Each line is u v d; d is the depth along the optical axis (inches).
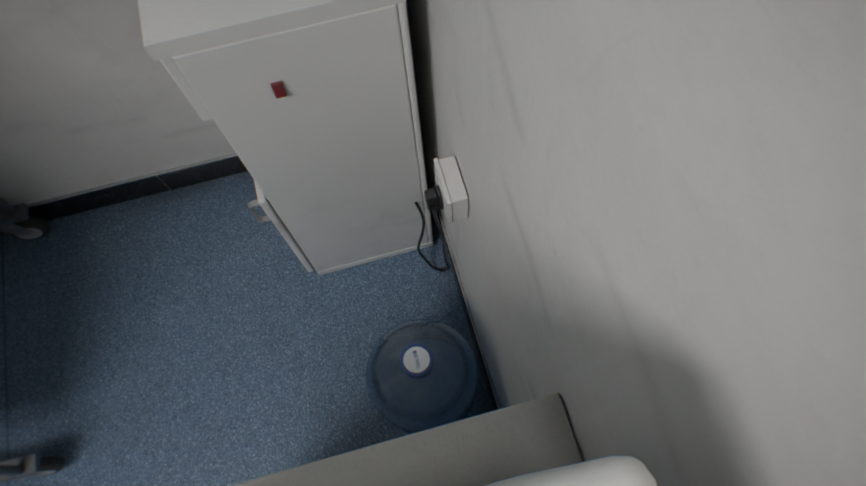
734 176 9.78
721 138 9.85
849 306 7.98
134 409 61.67
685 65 10.32
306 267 63.02
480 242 40.41
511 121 23.21
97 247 68.00
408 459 26.85
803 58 7.61
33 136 56.94
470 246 46.43
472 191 37.82
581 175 16.96
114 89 54.24
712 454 13.44
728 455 12.67
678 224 12.10
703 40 9.62
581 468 9.43
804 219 8.40
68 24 46.84
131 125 59.09
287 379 62.11
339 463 26.90
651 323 14.87
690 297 12.44
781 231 8.97
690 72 10.23
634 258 14.80
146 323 64.75
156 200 69.75
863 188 7.22
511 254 30.54
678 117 11.00
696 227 11.43
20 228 65.16
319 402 61.19
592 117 15.04
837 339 8.38
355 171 47.85
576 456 26.63
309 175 46.65
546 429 27.06
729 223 10.29
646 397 16.67
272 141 41.49
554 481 9.25
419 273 65.49
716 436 13.00
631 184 13.80
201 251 67.36
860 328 7.89
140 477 59.38
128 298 65.79
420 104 54.84
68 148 59.73
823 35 7.19
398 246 64.07
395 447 27.04
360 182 49.63
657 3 10.67
